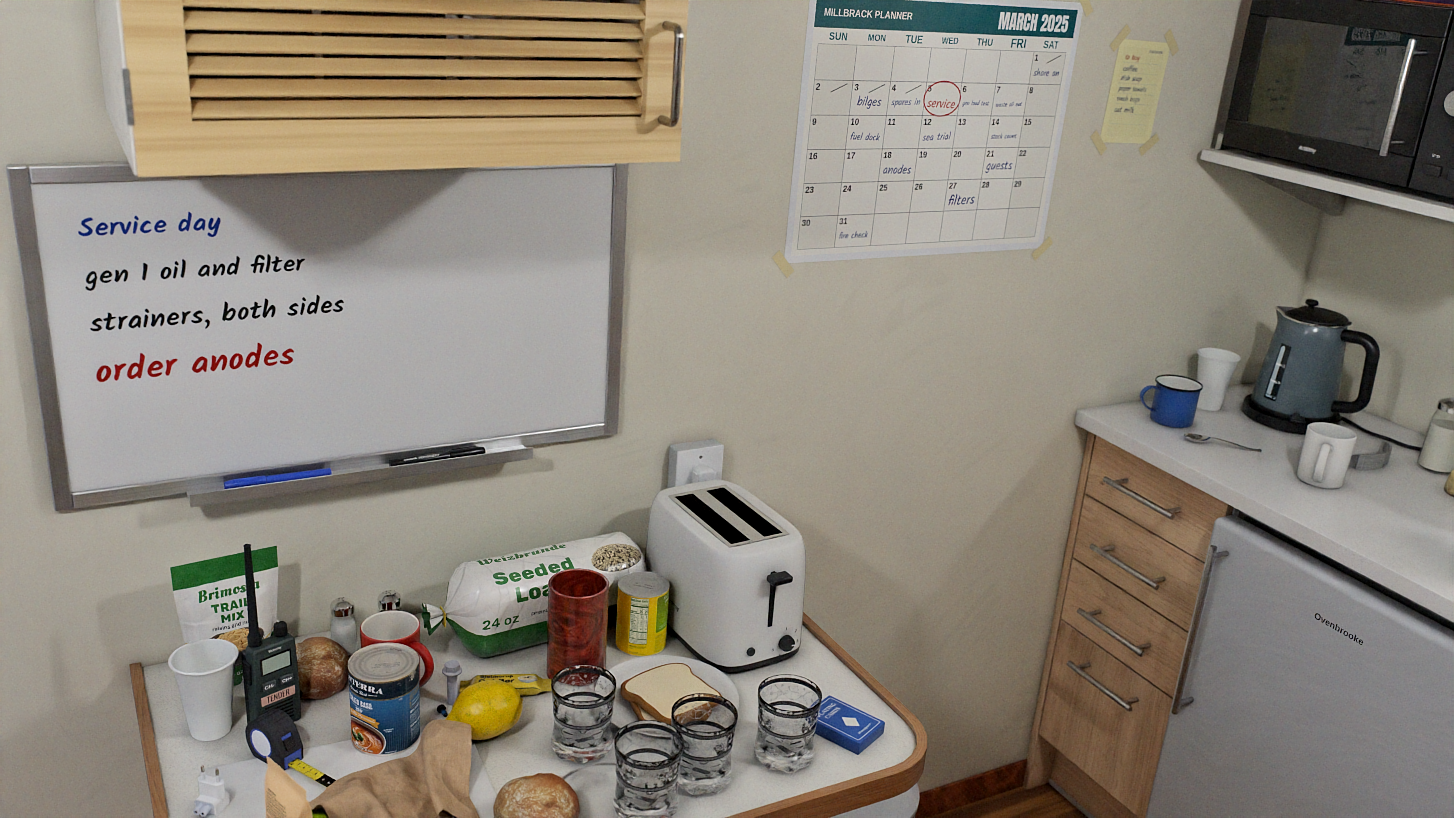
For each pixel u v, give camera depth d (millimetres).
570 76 1319
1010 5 2045
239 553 1672
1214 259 2501
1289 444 2368
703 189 1897
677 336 1967
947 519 2401
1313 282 2649
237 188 1568
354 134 1235
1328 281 2618
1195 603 2257
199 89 1158
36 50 1426
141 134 1145
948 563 2445
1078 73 2165
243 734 1618
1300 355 2394
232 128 1180
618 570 1878
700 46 1812
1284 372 2418
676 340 1969
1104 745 2560
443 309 1753
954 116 2070
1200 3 2242
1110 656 2515
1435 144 1960
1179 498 2310
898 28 1959
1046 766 2799
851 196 2029
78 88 1459
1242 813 2214
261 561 1693
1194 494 2278
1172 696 2381
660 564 1906
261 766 1559
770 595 1797
